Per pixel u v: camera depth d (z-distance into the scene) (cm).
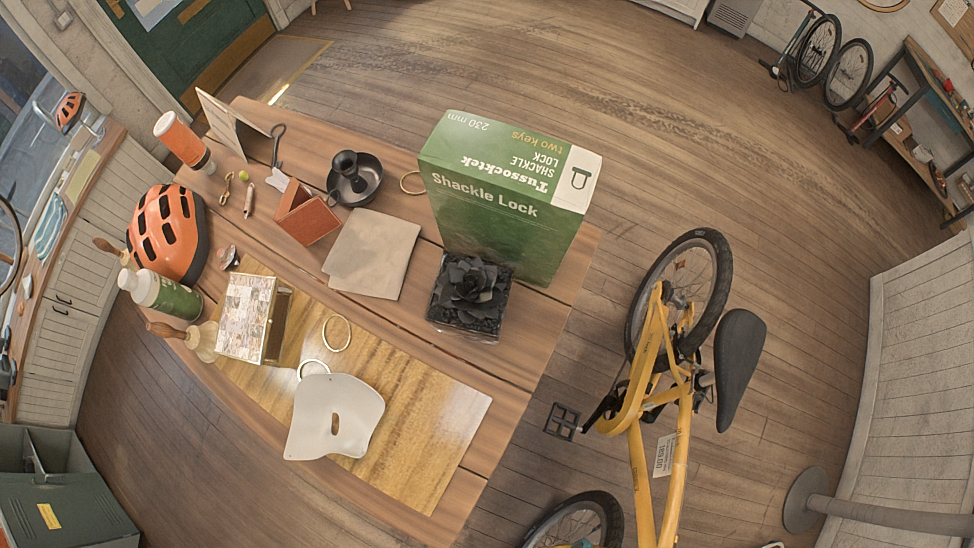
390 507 44.9
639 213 141.3
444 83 168.1
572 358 122.0
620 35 184.9
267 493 103.0
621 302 128.6
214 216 62.7
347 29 191.6
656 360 91.6
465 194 37.5
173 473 101.3
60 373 89.5
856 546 60.1
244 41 177.0
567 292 56.4
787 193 145.9
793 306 125.4
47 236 81.9
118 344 121.0
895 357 92.3
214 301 56.5
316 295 56.6
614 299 129.0
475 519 102.6
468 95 164.6
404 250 58.3
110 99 106.4
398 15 194.3
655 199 143.6
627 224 139.6
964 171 112.2
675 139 155.5
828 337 119.1
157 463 101.9
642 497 64.8
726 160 151.9
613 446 110.6
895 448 69.8
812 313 123.7
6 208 61.0
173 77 141.2
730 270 80.2
